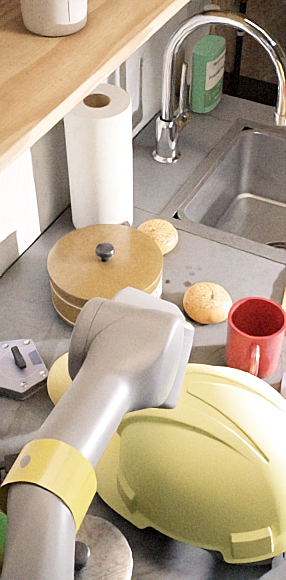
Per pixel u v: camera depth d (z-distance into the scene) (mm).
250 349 1066
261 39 1254
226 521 860
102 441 472
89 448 457
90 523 815
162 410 880
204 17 1278
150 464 879
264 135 1557
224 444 847
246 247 1315
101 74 900
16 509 415
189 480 851
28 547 402
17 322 1194
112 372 511
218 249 1314
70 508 424
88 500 445
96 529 810
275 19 3087
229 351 1102
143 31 959
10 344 1136
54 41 936
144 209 1390
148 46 1478
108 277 1154
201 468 846
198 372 912
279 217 1610
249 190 1657
